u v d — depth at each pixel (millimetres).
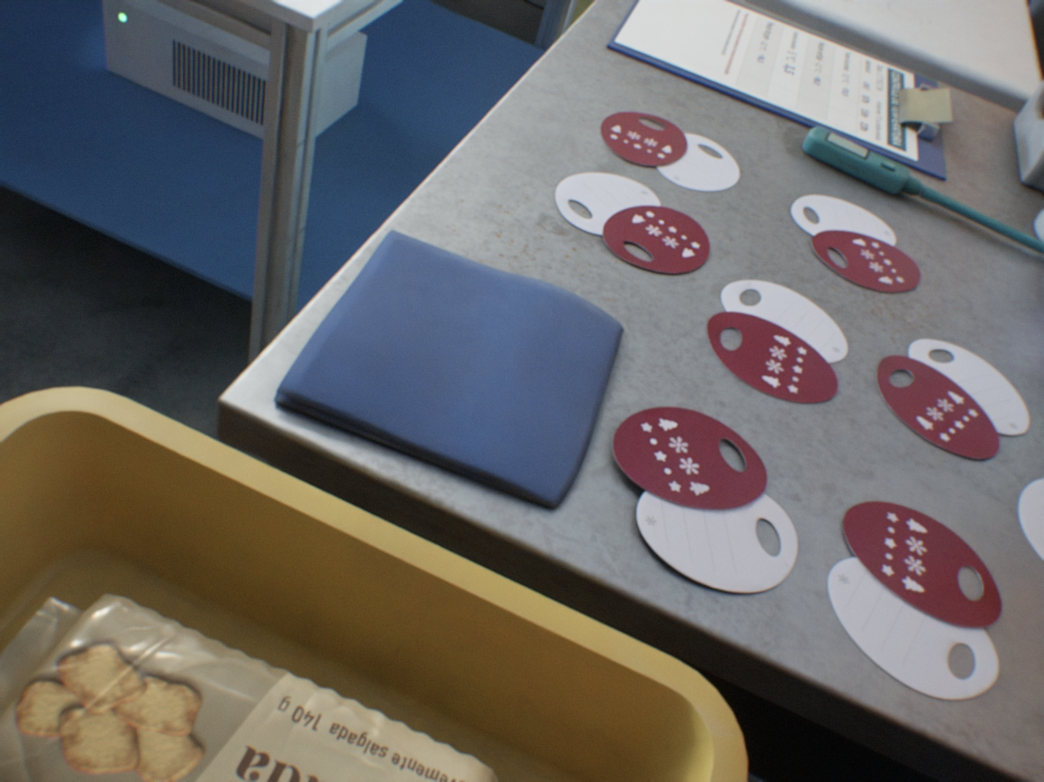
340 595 345
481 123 695
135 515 356
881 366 606
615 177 687
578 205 650
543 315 527
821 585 463
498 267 576
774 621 439
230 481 333
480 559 450
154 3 1624
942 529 513
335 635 356
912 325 654
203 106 1678
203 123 1666
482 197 625
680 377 547
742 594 446
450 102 1951
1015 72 1072
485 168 652
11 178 1431
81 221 1416
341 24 1116
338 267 1486
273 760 267
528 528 440
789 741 551
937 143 885
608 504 464
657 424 507
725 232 676
